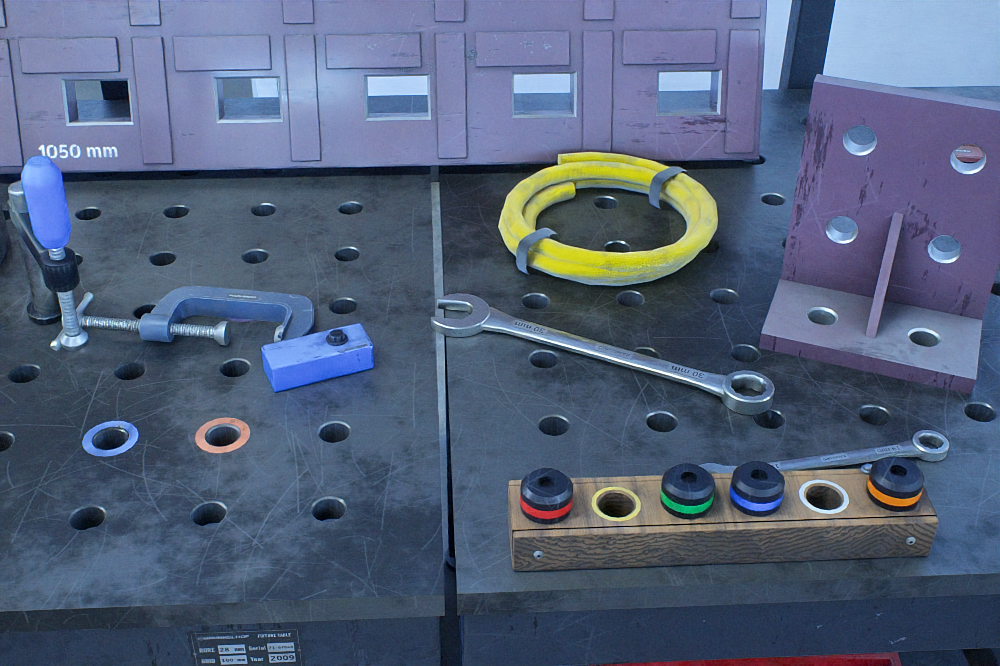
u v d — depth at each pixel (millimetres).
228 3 1439
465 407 1164
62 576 988
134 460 1099
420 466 1097
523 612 996
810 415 1160
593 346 1224
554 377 1202
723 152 1527
